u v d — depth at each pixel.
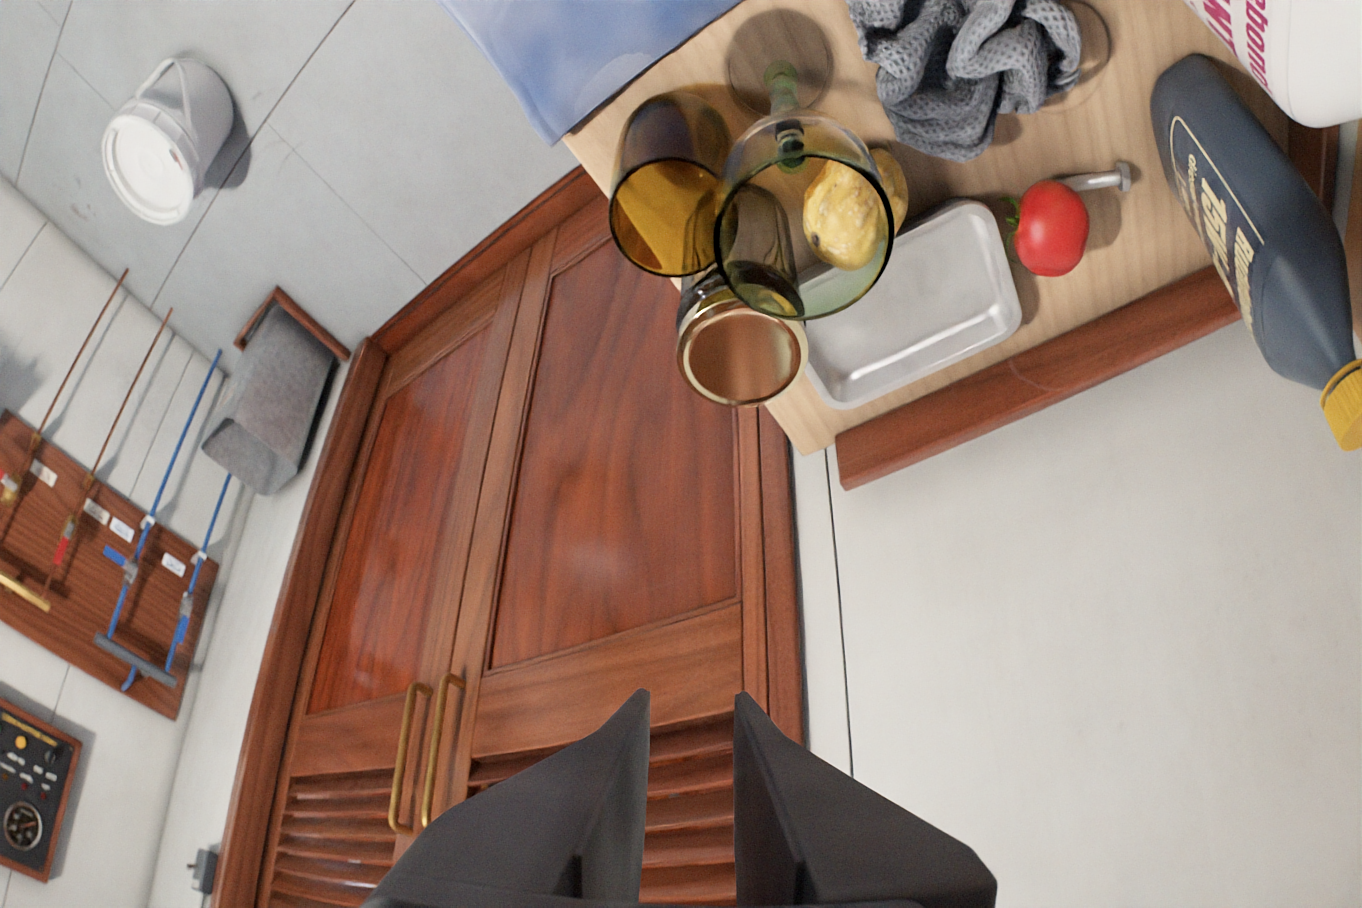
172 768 1.487
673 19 0.383
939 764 0.516
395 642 1.234
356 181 1.504
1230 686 0.398
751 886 0.101
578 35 0.393
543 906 0.059
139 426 1.668
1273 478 0.435
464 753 0.967
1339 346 0.269
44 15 1.076
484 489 1.258
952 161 0.453
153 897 1.283
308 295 1.754
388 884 0.059
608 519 1.031
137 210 1.227
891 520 0.651
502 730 0.944
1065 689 0.481
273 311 1.752
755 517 0.739
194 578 1.644
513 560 1.125
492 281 1.683
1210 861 0.355
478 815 0.077
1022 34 0.347
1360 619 0.349
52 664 1.272
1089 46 0.379
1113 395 0.560
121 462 1.592
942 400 0.608
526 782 0.088
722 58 0.410
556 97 0.416
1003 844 0.455
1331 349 0.272
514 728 0.932
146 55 1.203
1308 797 0.328
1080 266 0.508
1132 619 0.470
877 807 0.083
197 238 1.591
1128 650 0.462
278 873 1.150
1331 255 0.266
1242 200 0.309
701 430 1.000
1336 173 0.360
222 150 1.409
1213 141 0.333
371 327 1.845
